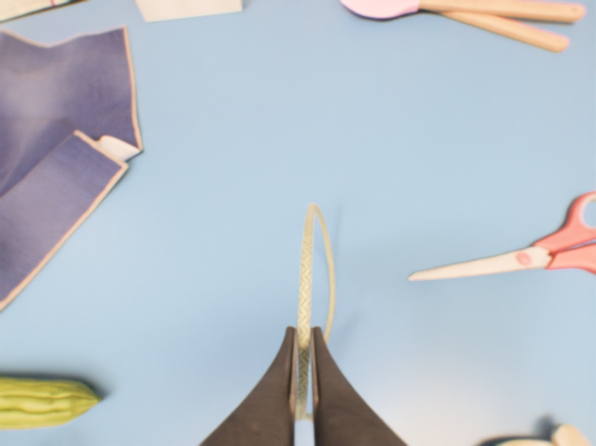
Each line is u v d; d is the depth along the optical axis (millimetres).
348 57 413
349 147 347
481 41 404
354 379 247
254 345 264
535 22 411
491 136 337
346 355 255
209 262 301
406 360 249
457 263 280
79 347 276
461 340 252
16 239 316
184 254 307
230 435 71
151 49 458
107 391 258
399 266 283
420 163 330
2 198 325
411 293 272
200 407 247
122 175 358
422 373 244
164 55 449
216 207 328
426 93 373
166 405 250
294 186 331
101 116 402
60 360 273
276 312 275
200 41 456
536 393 232
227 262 300
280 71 412
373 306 270
